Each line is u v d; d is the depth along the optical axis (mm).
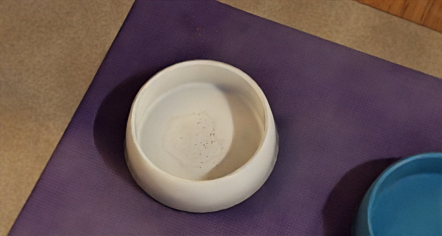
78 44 1070
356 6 1084
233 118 1021
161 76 1004
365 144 1014
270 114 983
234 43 1065
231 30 1072
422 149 1011
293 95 1038
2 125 1031
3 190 1001
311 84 1044
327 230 976
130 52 1062
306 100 1036
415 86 1041
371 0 1089
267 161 983
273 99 1037
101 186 999
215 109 1026
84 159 1012
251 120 1020
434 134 1017
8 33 1077
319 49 1061
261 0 1089
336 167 1004
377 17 1078
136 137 1000
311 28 1074
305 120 1026
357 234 953
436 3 1086
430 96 1036
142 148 1008
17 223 985
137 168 981
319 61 1055
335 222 980
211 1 1088
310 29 1073
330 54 1058
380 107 1031
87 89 1046
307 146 1014
